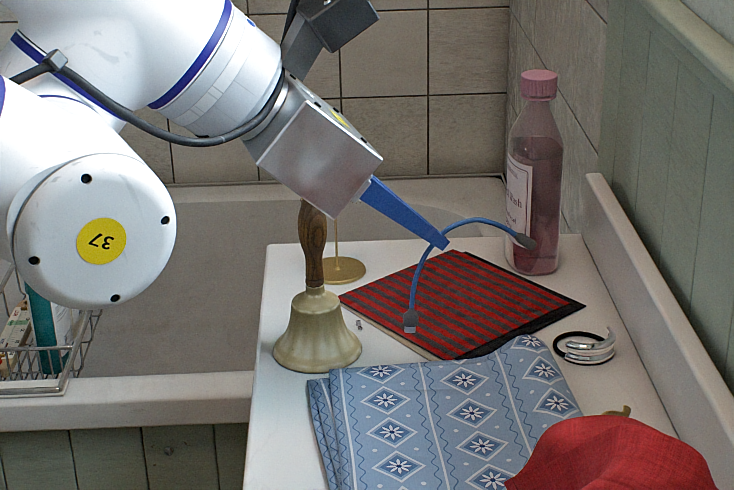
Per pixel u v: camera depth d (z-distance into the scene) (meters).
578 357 1.036
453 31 1.971
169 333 2.110
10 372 1.560
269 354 1.067
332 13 0.850
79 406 1.442
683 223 0.992
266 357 1.062
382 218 2.013
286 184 0.863
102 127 0.735
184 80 0.822
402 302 1.145
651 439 0.628
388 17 1.956
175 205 2.017
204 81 0.826
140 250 0.694
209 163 2.058
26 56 0.795
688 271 0.982
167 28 0.804
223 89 0.833
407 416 0.954
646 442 0.627
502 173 2.079
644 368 1.031
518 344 1.016
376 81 2.004
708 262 0.929
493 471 0.886
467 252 1.248
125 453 1.494
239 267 2.065
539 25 1.672
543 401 0.939
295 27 0.879
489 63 1.998
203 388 1.461
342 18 0.854
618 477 0.619
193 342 2.118
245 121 0.857
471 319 1.110
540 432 0.911
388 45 1.977
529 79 1.128
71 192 0.660
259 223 2.032
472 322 1.105
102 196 0.670
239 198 2.019
